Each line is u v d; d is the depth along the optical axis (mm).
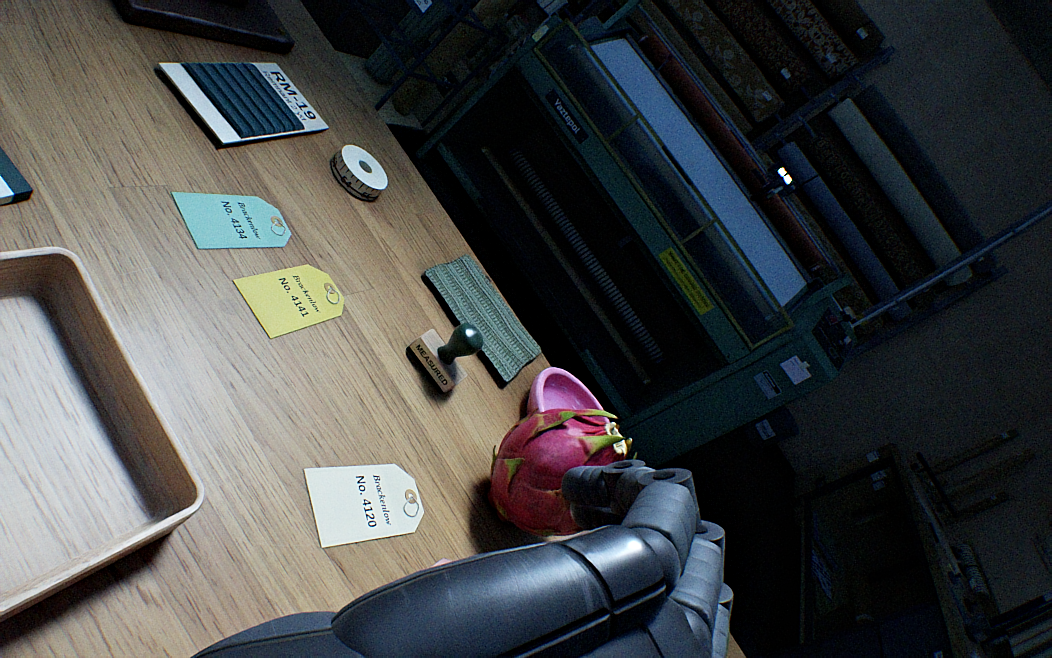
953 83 3451
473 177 2850
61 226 323
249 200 450
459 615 96
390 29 3632
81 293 286
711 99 2631
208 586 279
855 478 3462
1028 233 3413
